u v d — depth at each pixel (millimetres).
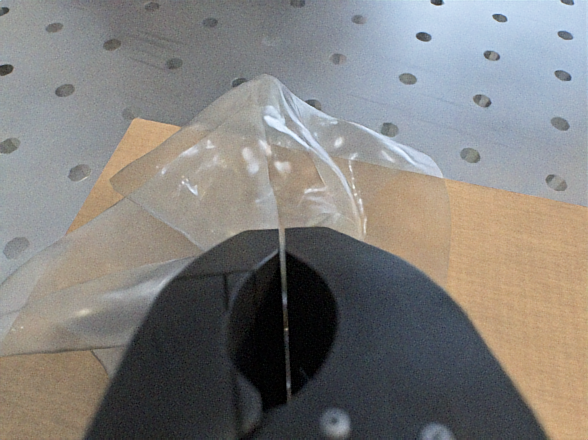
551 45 290
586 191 222
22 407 154
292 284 105
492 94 260
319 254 100
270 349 108
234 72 263
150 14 293
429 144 236
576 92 264
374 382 58
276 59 271
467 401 54
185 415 53
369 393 56
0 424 151
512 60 279
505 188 221
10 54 266
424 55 278
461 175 225
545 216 208
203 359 63
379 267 90
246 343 90
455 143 237
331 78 263
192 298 79
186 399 56
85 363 164
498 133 243
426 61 275
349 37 286
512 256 195
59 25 288
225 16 294
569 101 260
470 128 244
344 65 270
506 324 178
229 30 286
